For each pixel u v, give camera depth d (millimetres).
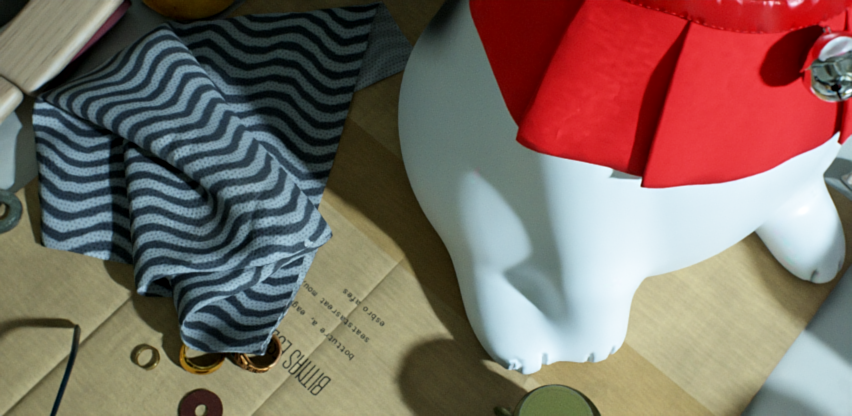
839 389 502
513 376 496
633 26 336
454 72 427
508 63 379
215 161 498
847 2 333
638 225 411
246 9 587
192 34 572
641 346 504
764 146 371
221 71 556
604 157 374
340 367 495
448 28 439
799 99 360
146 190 517
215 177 498
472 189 439
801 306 516
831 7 330
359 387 491
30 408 482
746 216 427
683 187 390
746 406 492
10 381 487
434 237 527
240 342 475
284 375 492
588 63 349
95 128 547
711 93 345
